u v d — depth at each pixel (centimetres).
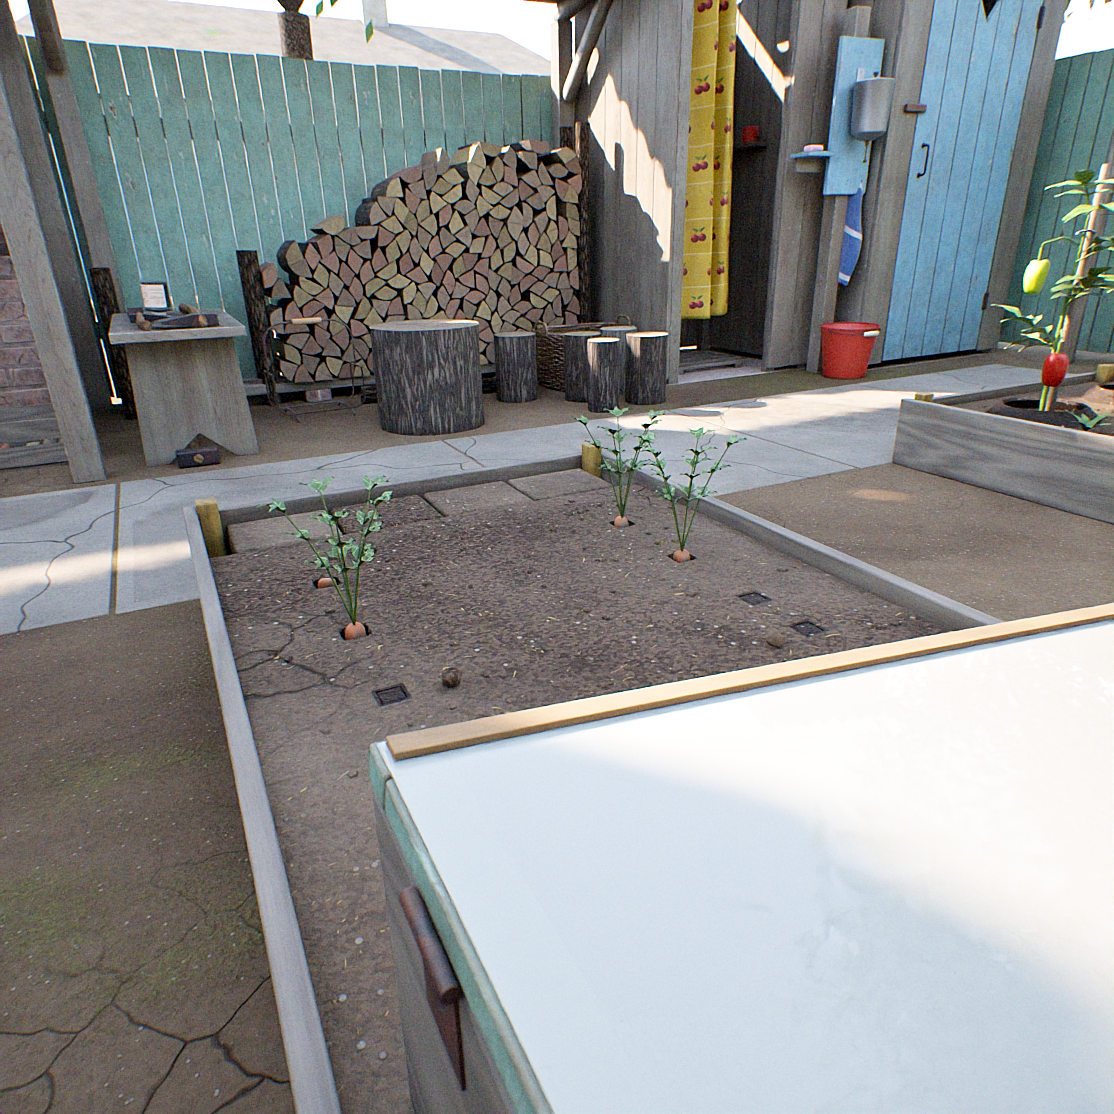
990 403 258.2
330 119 386.4
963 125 397.8
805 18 364.9
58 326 241.2
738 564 139.6
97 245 349.4
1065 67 430.2
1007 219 433.1
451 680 102.9
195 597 172.2
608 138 403.3
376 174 403.2
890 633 114.7
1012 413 233.5
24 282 234.2
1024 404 248.4
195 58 355.6
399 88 396.3
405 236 371.3
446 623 120.9
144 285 287.5
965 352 469.0
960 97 391.2
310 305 363.0
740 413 332.3
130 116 351.9
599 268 434.4
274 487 247.8
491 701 100.3
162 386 267.9
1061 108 436.0
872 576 126.5
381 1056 57.5
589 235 416.2
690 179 374.4
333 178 395.2
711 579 133.9
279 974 59.3
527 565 141.4
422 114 405.4
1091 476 203.0
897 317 421.1
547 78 425.7
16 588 179.2
